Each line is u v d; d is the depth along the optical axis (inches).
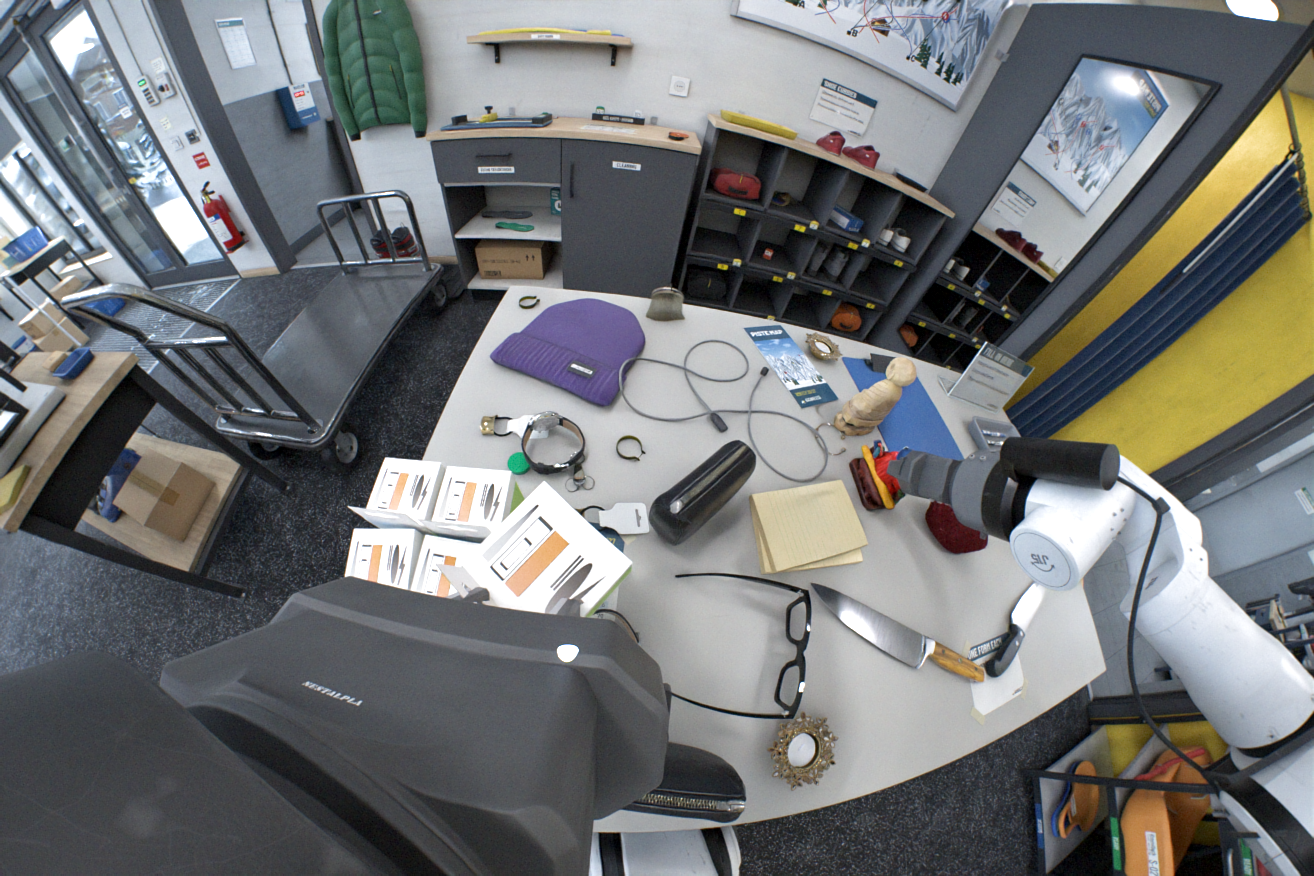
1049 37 17.98
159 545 20.59
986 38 25.16
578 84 42.66
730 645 13.23
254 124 40.97
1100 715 29.98
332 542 35.59
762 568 15.17
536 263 62.14
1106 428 42.29
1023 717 11.46
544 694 2.12
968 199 42.85
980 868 20.03
